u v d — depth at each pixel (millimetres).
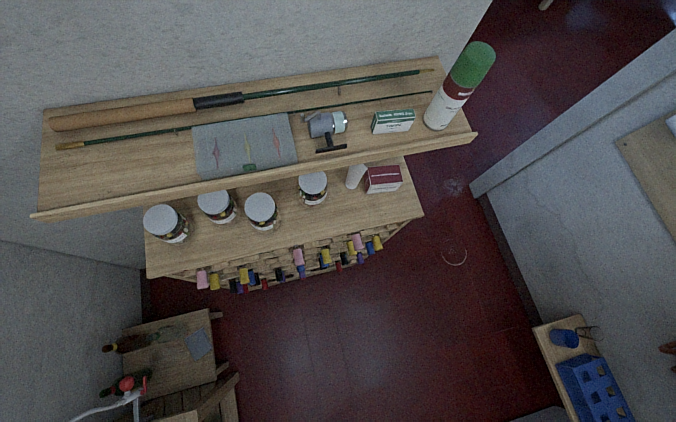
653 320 1248
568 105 2590
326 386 1735
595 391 1360
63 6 387
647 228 1200
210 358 1437
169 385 1387
